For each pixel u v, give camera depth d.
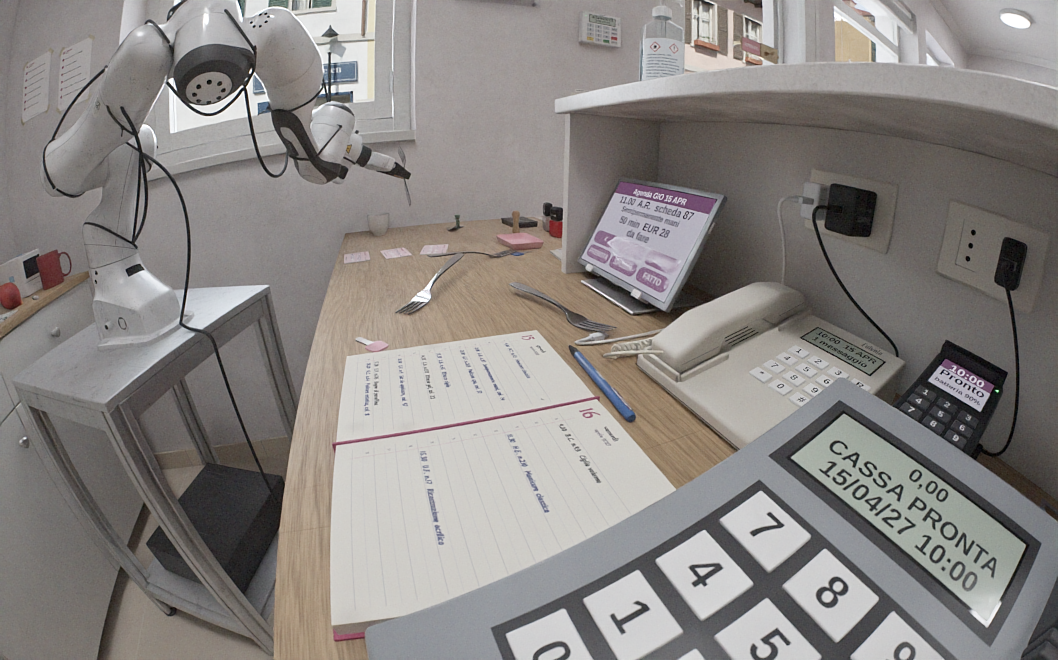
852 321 0.410
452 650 0.135
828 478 0.163
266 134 1.061
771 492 0.167
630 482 0.255
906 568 0.110
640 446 0.307
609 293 0.611
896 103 0.188
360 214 1.141
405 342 0.465
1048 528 0.079
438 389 0.354
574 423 0.314
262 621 0.609
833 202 0.347
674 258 0.513
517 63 1.129
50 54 0.449
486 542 0.211
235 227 0.997
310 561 0.197
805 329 0.386
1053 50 1.096
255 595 0.665
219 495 0.797
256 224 1.022
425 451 0.279
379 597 0.172
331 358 0.424
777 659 0.102
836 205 0.331
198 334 0.553
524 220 1.141
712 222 0.477
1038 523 0.085
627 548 0.164
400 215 1.190
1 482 0.305
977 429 0.194
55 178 0.321
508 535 0.216
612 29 1.153
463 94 1.113
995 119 0.125
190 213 0.919
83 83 0.577
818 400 0.206
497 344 0.439
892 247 0.346
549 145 1.277
